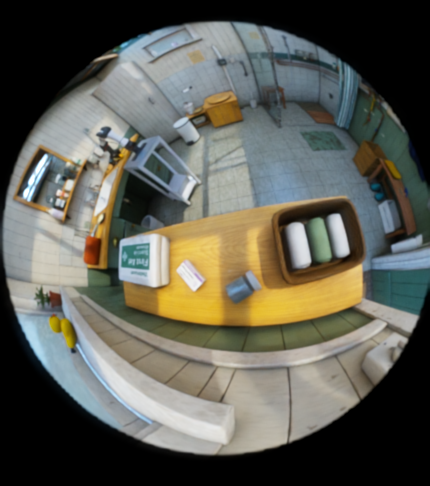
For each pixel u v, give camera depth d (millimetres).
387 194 613
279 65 593
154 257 378
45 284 352
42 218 386
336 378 50
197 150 1748
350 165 931
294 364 127
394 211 509
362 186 852
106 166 1120
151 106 1156
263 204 1271
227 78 1056
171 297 419
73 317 122
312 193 1105
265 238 352
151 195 1893
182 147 1898
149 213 1822
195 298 389
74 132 493
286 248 321
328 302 253
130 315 413
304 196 1133
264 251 347
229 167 1489
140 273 389
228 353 201
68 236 697
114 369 58
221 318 350
